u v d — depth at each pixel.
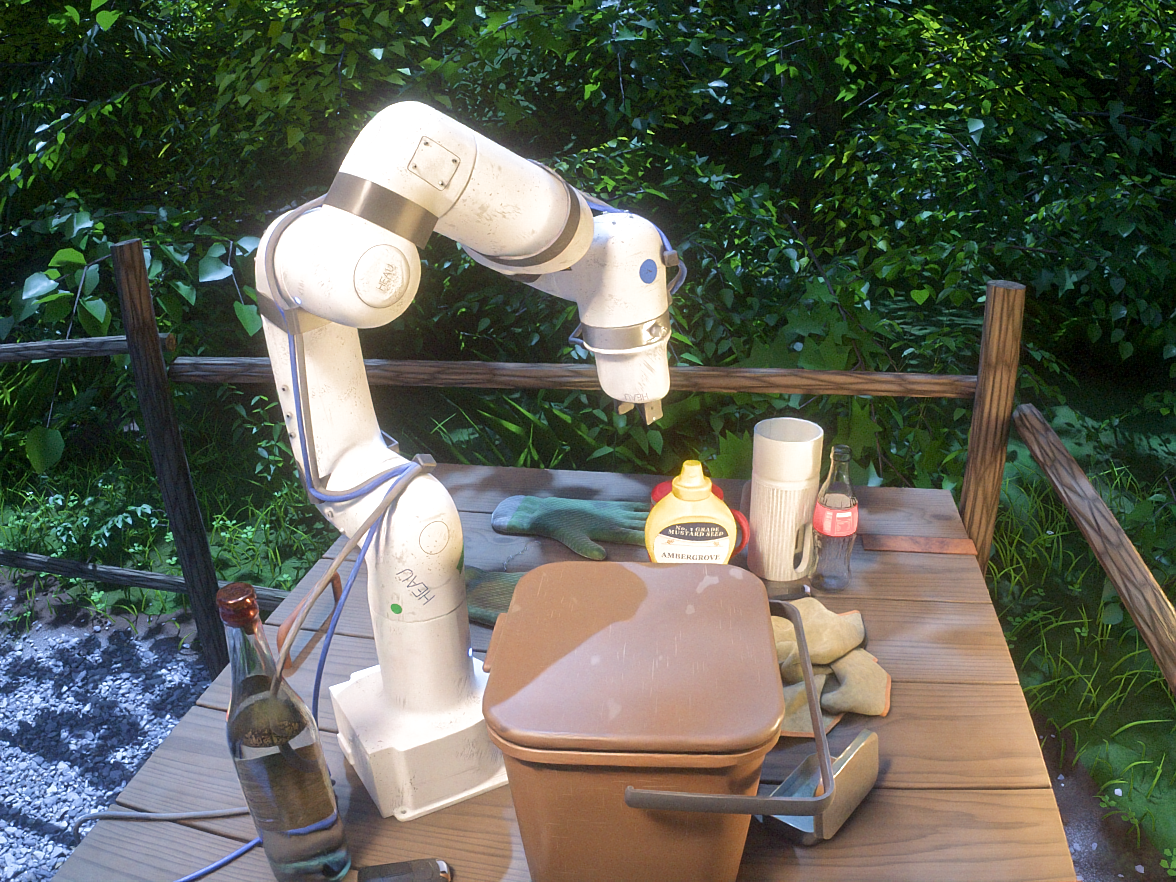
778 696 0.554
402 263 0.592
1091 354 3.748
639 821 0.562
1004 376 1.216
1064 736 1.845
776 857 0.669
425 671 0.711
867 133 5.340
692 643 0.612
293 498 2.937
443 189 0.600
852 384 1.335
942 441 2.355
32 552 2.687
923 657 0.911
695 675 0.578
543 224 0.659
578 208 0.673
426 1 6.171
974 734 0.788
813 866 0.656
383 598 0.688
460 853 0.682
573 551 1.154
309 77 7.133
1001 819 0.679
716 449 2.831
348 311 0.585
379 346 3.874
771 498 1.035
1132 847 1.490
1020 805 0.691
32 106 3.991
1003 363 1.208
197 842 0.673
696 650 0.604
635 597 0.670
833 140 5.925
